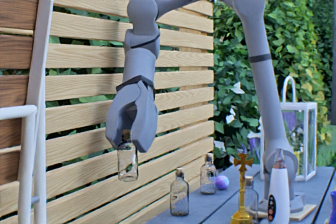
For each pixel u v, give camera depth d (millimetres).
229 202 1436
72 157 1191
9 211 988
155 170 1614
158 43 1334
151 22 1323
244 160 1149
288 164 1255
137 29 1331
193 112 1932
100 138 1307
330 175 1740
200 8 2011
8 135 903
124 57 1424
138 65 1293
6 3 848
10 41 872
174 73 1758
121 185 1408
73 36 1196
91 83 1267
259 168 1905
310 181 1659
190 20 1902
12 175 930
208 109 2096
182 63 1826
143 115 1215
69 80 1181
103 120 1319
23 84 920
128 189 1446
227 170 1885
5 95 881
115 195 1377
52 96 1121
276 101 1299
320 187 1570
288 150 1267
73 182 1192
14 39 880
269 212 1173
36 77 925
